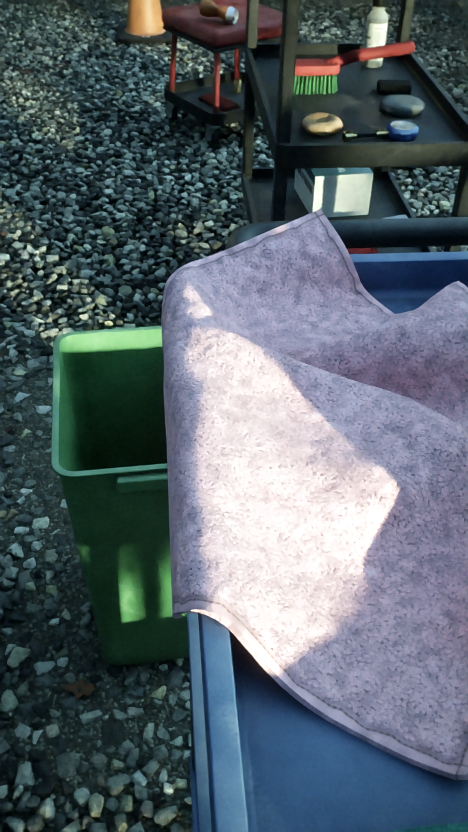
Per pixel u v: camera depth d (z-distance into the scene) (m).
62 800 1.179
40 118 3.202
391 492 0.444
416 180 2.804
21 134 3.105
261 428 0.477
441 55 3.894
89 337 1.255
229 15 2.732
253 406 0.493
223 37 2.726
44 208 2.611
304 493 0.447
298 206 2.326
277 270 0.619
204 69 3.687
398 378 0.534
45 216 2.551
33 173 2.790
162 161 2.916
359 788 0.346
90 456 1.388
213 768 0.321
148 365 1.301
